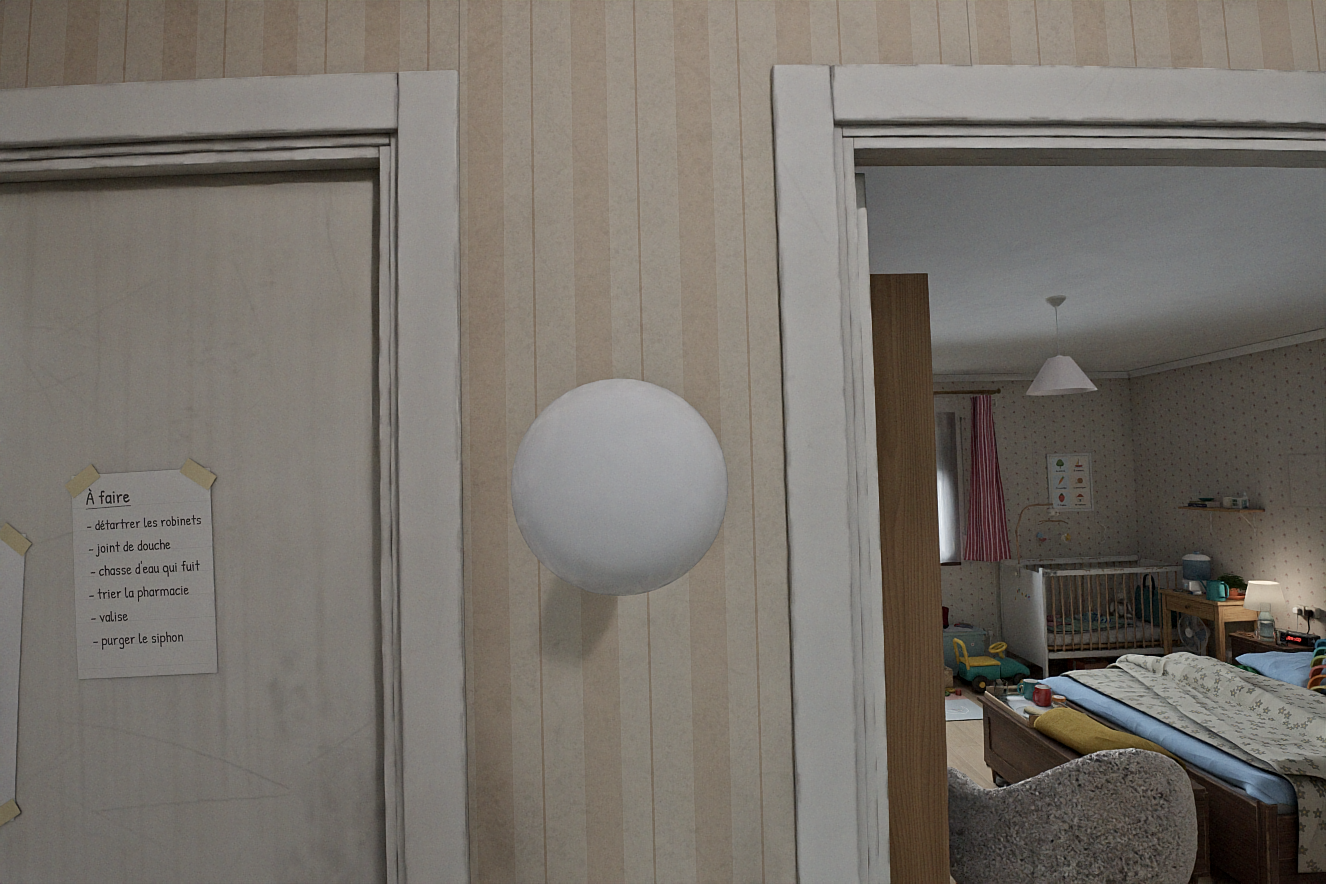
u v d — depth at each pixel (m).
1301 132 0.697
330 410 0.696
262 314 0.699
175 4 0.683
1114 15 0.700
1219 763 2.617
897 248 2.430
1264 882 2.348
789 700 0.662
